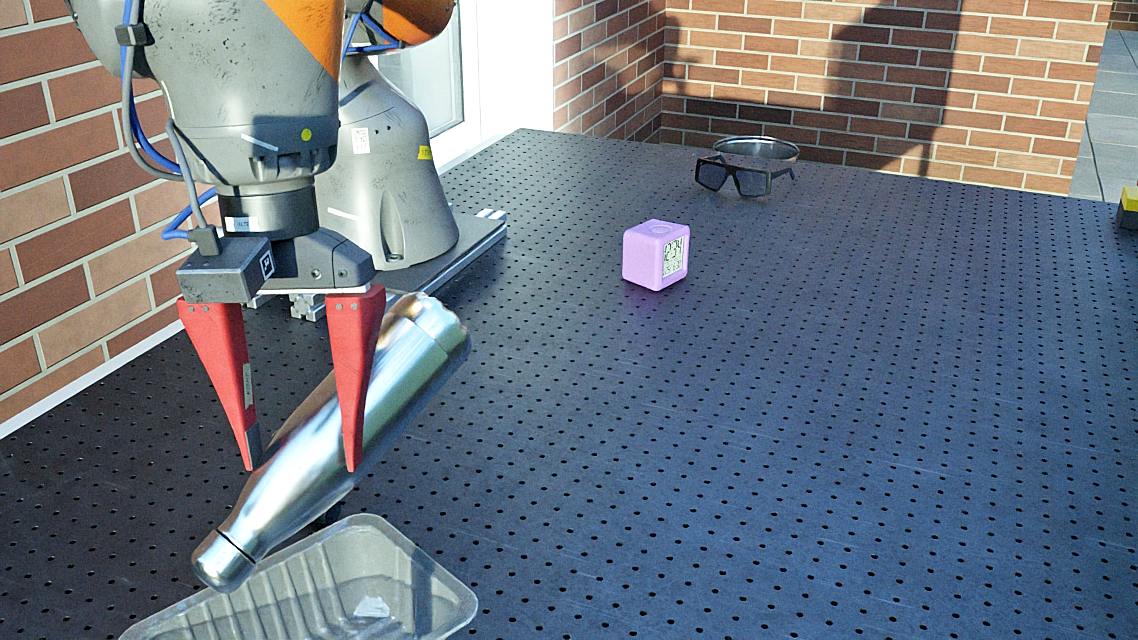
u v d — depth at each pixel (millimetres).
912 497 980
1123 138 4919
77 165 1476
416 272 1356
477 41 3084
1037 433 1085
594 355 1241
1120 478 1009
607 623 825
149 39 551
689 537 925
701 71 4084
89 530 927
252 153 580
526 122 3181
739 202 1747
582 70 3302
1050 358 1239
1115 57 6694
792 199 1762
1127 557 899
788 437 1077
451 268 1444
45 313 1468
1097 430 1090
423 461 1033
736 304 1375
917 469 1023
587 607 841
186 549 904
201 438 1068
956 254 1540
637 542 918
